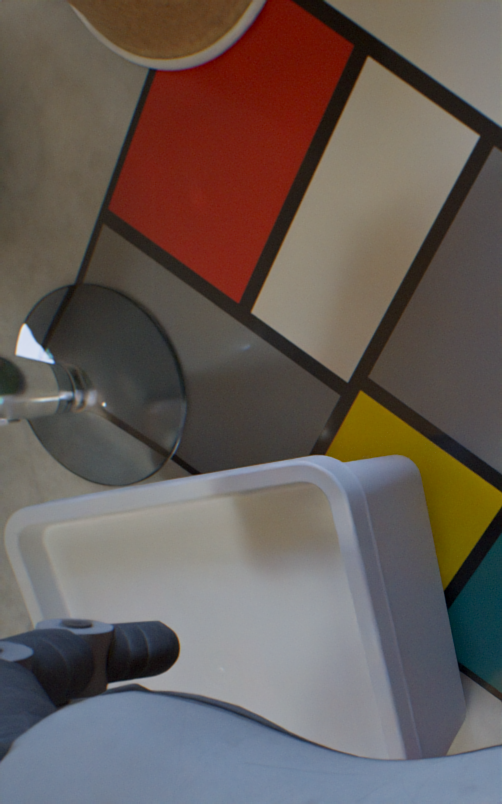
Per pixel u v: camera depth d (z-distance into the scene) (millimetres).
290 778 59
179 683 209
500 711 262
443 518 244
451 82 204
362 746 201
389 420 238
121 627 123
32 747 62
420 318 226
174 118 226
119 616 208
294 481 173
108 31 211
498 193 210
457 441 235
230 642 200
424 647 220
